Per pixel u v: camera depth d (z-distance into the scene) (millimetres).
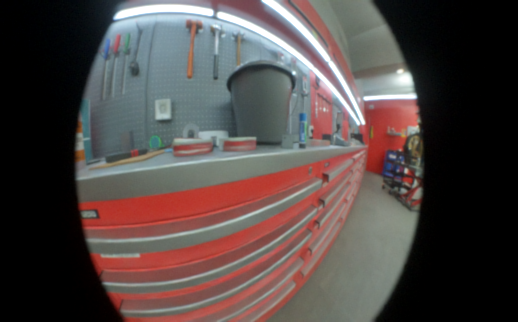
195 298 161
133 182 102
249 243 226
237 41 520
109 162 119
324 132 1196
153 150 257
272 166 220
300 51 729
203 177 156
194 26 374
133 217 106
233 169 179
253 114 354
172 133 464
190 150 192
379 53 775
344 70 897
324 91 1103
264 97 329
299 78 839
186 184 145
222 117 582
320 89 1046
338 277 574
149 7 219
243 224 174
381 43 669
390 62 639
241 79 336
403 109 1379
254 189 211
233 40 523
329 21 821
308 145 415
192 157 180
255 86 322
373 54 889
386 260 421
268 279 307
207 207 169
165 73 389
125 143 270
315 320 373
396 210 847
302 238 327
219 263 176
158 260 131
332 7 847
